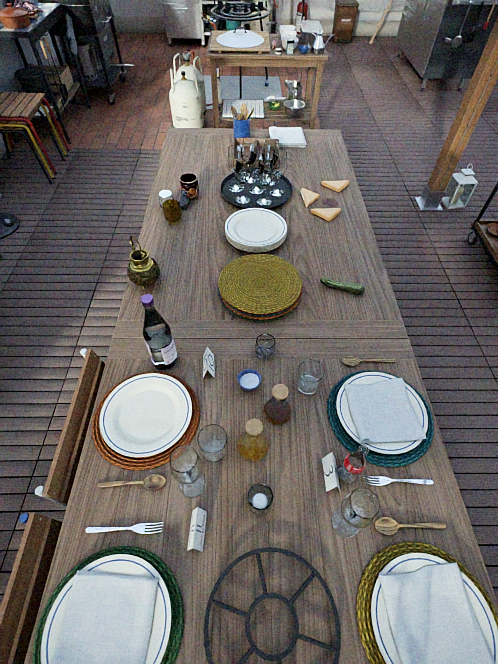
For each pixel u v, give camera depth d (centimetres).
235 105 370.6
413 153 365.2
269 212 169.7
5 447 184.2
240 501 100.0
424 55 433.3
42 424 191.6
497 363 218.4
